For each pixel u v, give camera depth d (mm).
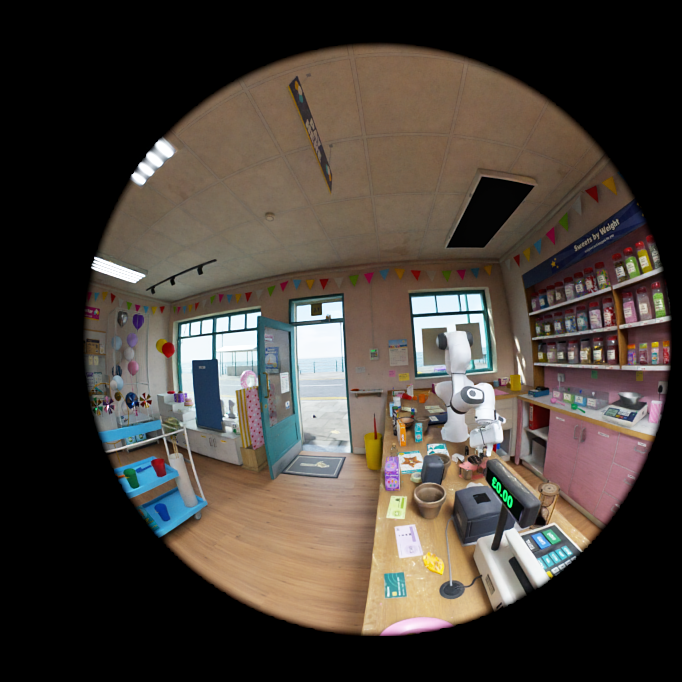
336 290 2900
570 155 711
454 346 930
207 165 830
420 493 586
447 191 1471
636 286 672
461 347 906
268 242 2053
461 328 2882
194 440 2132
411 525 498
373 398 2738
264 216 1601
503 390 2223
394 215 1826
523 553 182
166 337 3084
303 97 469
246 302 3011
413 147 1036
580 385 1364
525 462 1708
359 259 2755
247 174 1065
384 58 367
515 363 2575
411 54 325
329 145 980
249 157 920
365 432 2709
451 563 319
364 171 1255
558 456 1209
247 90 399
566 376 1570
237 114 545
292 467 2249
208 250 1903
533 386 2152
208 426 2259
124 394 1836
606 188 654
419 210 1751
